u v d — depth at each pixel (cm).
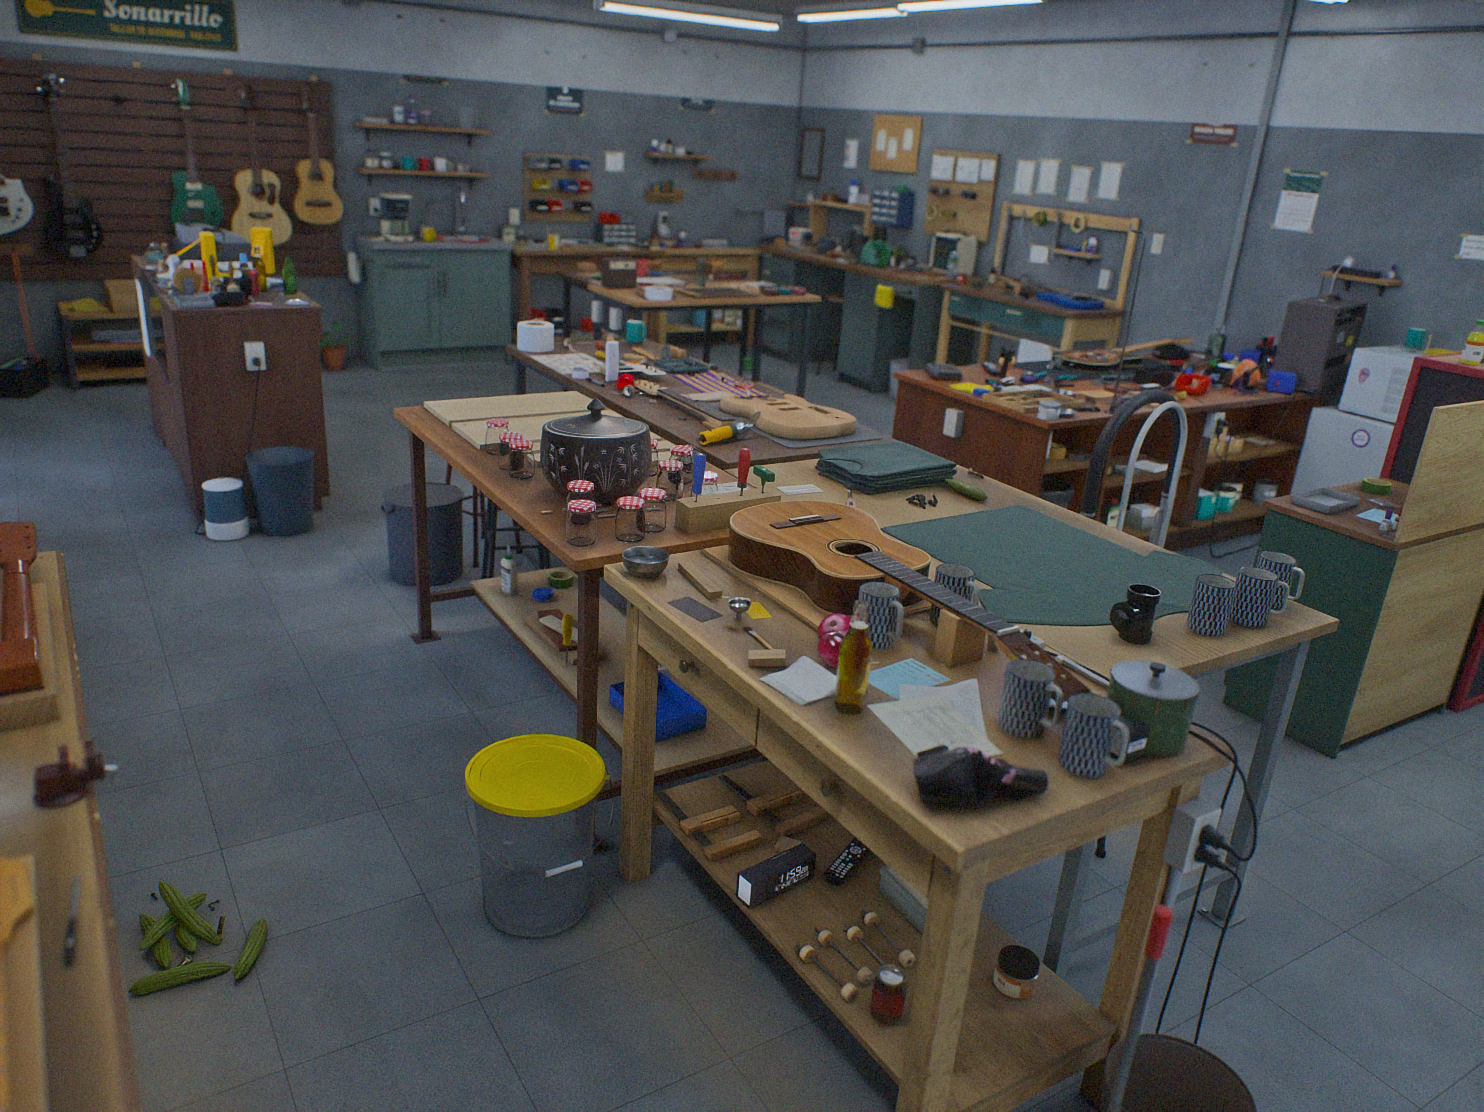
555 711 357.3
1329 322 526.7
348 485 552.9
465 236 828.4
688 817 270.2
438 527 435.9
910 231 852.8
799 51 929.4
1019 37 735.4
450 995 240.3
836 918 239.0
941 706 199.8
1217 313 638.2
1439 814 334.0
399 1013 234.6
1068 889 236.5
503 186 836.8
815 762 197.1
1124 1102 203.6
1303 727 368.3
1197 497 528.7
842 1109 218.9
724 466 337.8
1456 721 391.7
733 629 224.9
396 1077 219.1
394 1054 224.4
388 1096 214.8
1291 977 262.8
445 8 770.6
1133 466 393.8
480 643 399.2
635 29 846.7
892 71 844.3
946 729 192.1
